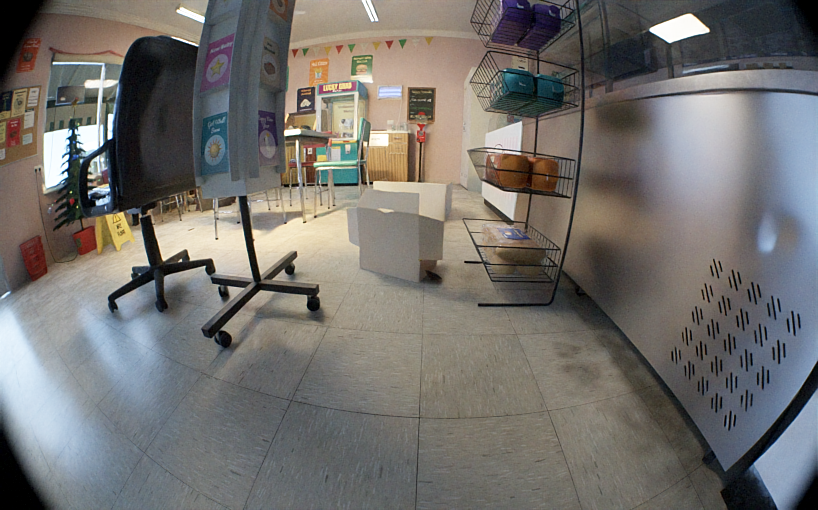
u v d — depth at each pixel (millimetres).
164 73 460
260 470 310
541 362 636
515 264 866
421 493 321
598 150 774
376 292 990
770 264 161
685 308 395
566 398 506
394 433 444
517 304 911
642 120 516
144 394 349
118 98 324
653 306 513
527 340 730
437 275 1114
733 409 177
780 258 136
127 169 455
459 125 4438
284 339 688
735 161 232
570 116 941
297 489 295
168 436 287
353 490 316
